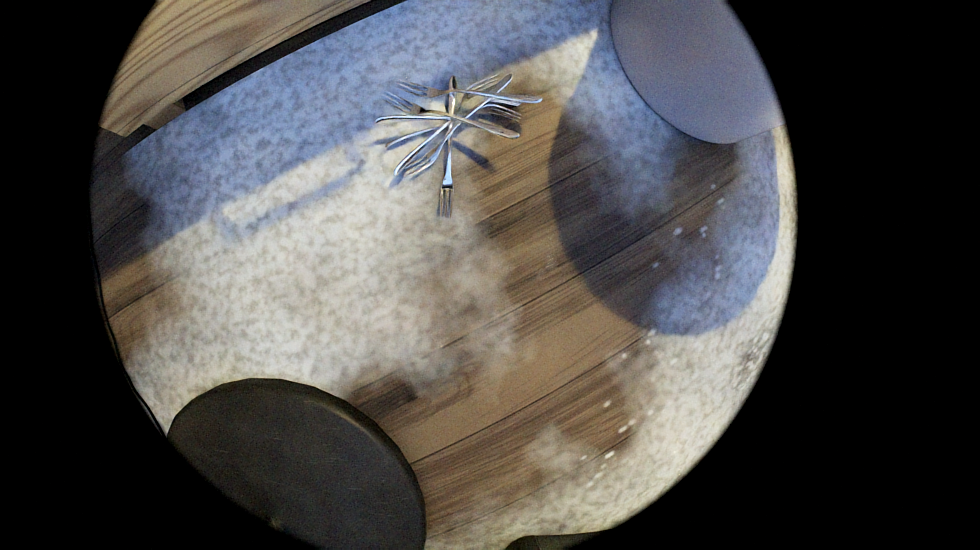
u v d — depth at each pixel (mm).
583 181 428
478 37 445
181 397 385
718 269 419
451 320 406
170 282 401
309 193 418
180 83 362
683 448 393
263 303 402
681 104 391
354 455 358
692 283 418
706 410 399
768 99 289
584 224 422
